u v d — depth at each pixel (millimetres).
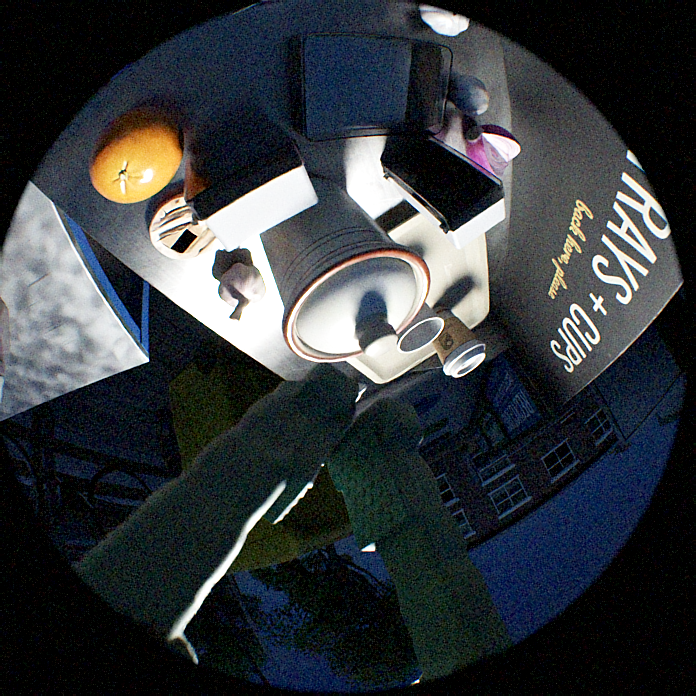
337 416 82
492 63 211
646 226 178
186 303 354
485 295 602
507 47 183
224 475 52
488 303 638
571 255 348
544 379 640
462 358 531
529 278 507
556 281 422
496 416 1217
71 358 359
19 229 180
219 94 182
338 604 6616
